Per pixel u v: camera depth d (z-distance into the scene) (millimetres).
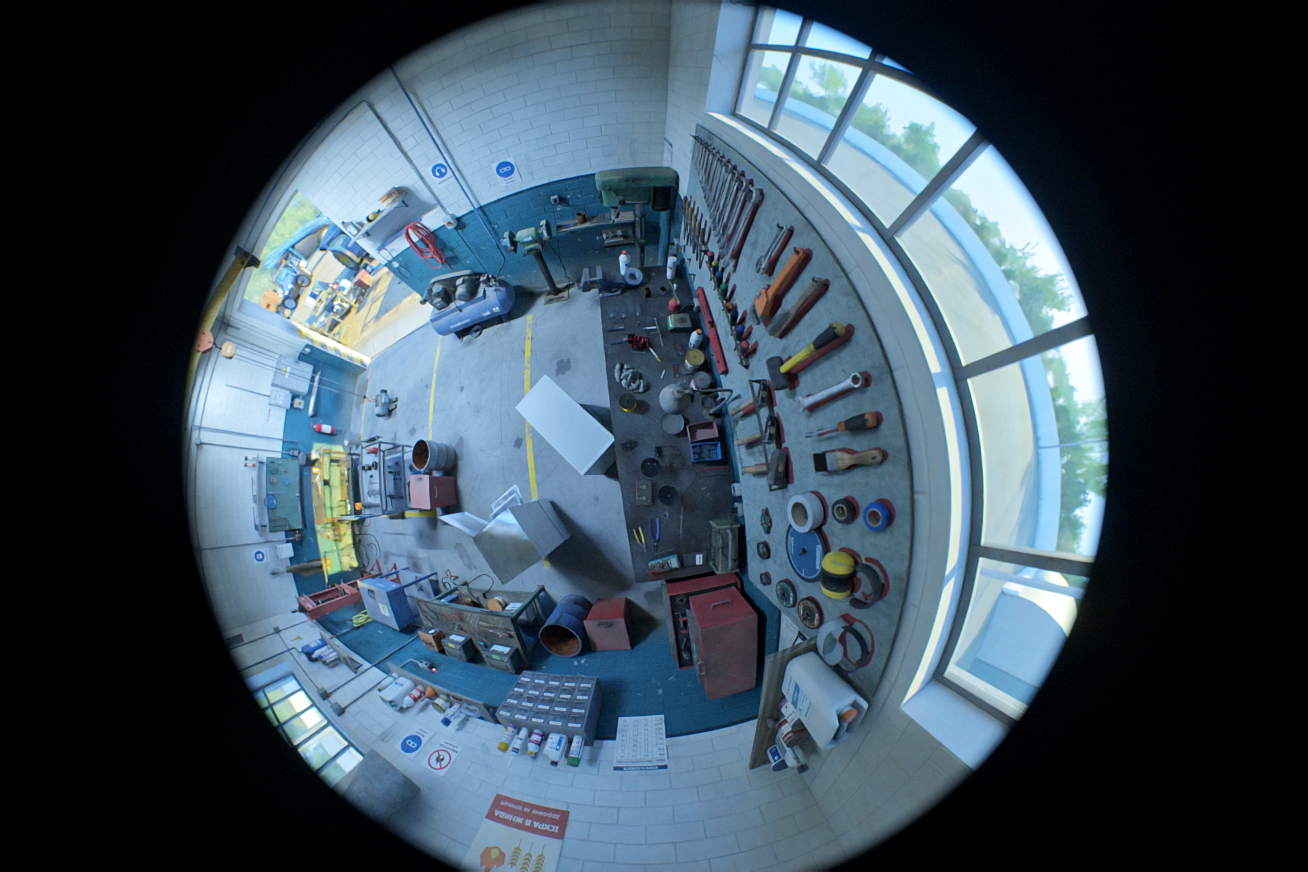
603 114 613
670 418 1468
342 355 1890
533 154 840
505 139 618
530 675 1124
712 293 1101
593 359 2468
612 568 2242
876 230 262
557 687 1038
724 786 349
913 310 233
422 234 1062
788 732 367
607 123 698
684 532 1408
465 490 2321
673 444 1464
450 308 1946
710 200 676
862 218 266
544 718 749
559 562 2246
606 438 1608
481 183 929
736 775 398
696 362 1407
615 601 2095
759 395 776
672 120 631
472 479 2334
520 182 1072
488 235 1519
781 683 474
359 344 2625
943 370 220
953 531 188
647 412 1485
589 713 847
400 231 927
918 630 198
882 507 326
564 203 1438
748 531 1154
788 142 295
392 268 1252
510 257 1920
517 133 605
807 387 580
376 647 947
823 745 191
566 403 1635
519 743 561
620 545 2268
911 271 234
